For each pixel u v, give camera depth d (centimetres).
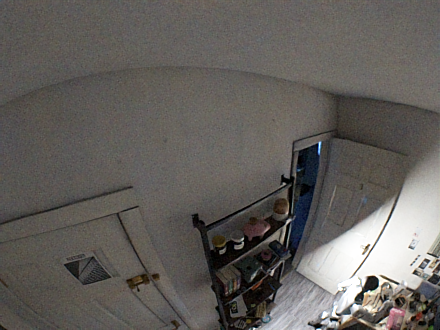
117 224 43.3
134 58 28.5
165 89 41.8
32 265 25.2
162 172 47.8
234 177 64.7
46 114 25.1
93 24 11.3
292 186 80.1
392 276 70.9
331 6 9.5
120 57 25.6
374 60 20.0
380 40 11.4
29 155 23.9
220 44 27.6
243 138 62.2
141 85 37.9
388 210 82.0
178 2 12.2
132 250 47.9
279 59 37.0
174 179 50.6
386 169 83.0
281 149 78.4
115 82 33.8
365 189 102.5
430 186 47.9
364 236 103.9
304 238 177.6
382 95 59.0
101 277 42.2
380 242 93.8
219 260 59.8
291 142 82.5
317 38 19.8
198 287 73.0
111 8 9.8
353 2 6.9
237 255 61.6
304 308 128.5
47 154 27.5
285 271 193.9
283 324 115.5
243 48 30.2
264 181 76.7
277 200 79.4
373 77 32.7
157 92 40.8
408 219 67.8
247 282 74.8
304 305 132.7
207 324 99.2
